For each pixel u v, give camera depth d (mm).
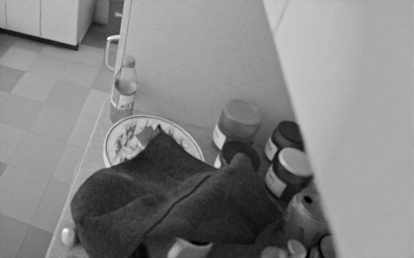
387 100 200
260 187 705
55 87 2468
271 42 843
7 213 1694
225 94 952
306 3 347
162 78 993
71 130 2144
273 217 680
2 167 1904
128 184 783
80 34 2820
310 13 332
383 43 215
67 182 1846
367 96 219
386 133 196
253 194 691
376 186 195
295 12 371
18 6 2746
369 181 201
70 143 2061
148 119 993
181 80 976
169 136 925
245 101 942
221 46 889
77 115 2252
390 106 197
